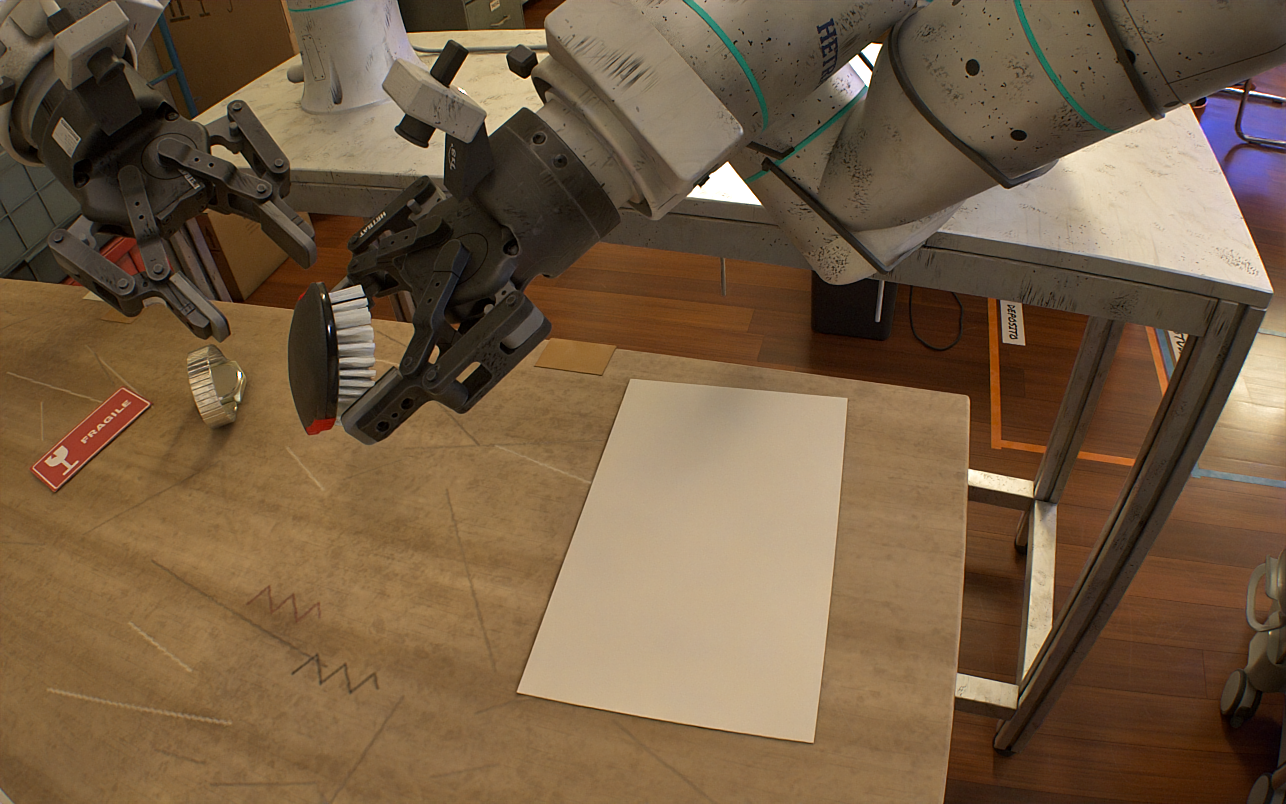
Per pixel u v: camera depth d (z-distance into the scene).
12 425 0.548
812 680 0.349
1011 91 0.335
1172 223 0.545
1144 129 0.668
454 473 0.468
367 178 0.730
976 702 0.947
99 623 0.402
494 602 0.399
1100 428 1.441
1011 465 1.401
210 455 0.499
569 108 0.362
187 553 0.438
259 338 0.593
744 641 0.368
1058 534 1.277
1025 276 0.557
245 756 0.341
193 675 0.375
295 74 0.893
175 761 0.338
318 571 0.422
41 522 0.466
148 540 0.447
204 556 0.435
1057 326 1.675
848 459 0.446
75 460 0.506
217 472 0.487
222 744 0.346
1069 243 0.534
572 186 0.360
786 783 0.316
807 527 0.413
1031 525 1.153
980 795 0.977
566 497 0.446
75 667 0.380
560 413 0.497
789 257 0.626
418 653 0.379
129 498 0.476
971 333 1.684
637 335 1.784
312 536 0.441
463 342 0.348
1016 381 1.561
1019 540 1.240
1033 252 0.540
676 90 0.330
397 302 1.415
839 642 0.363
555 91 0.369
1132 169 0.611
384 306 1.974
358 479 0.471
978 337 1.672
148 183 0.375
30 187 1.273
